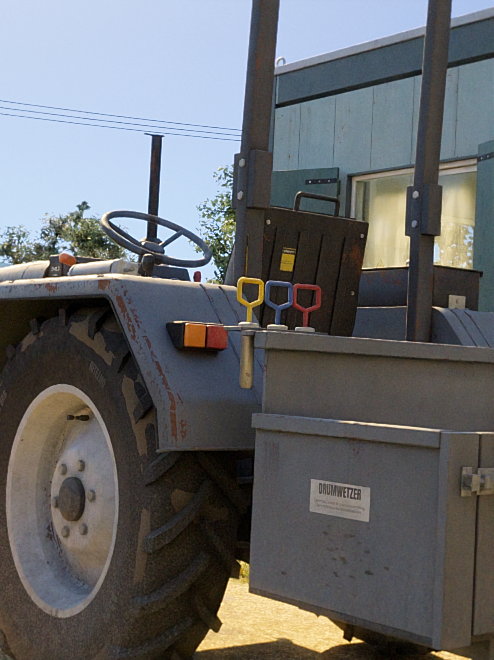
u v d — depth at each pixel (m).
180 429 2.435
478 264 5.624
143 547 2.540
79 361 2.814
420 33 6.121
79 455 2.914
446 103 5.972
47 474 3.130
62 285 2.820
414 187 3.262
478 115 5.797
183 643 2.678
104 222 3.704
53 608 2.882
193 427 2.455
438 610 1.919
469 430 2.710
